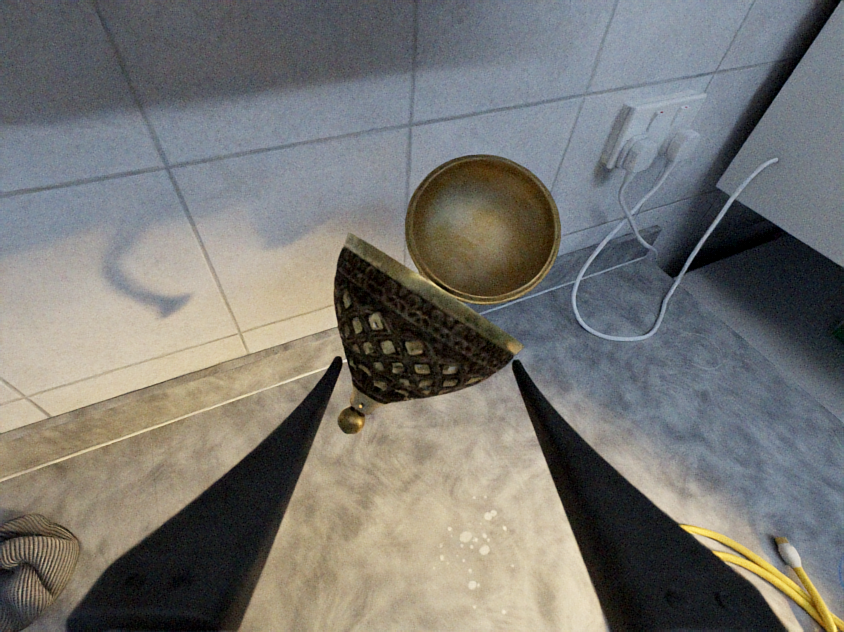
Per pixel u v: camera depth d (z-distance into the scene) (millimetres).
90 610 86
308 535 430
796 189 547
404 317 162
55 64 246
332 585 403
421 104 364
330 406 524
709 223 790
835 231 524
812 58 495
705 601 88
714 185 693
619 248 679
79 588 391
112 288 362
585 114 455
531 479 478
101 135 280
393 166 397
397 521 443
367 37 307
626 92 458
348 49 308
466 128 402
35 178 281
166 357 444
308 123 333
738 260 827
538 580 415
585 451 136
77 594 388
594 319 640
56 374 400
